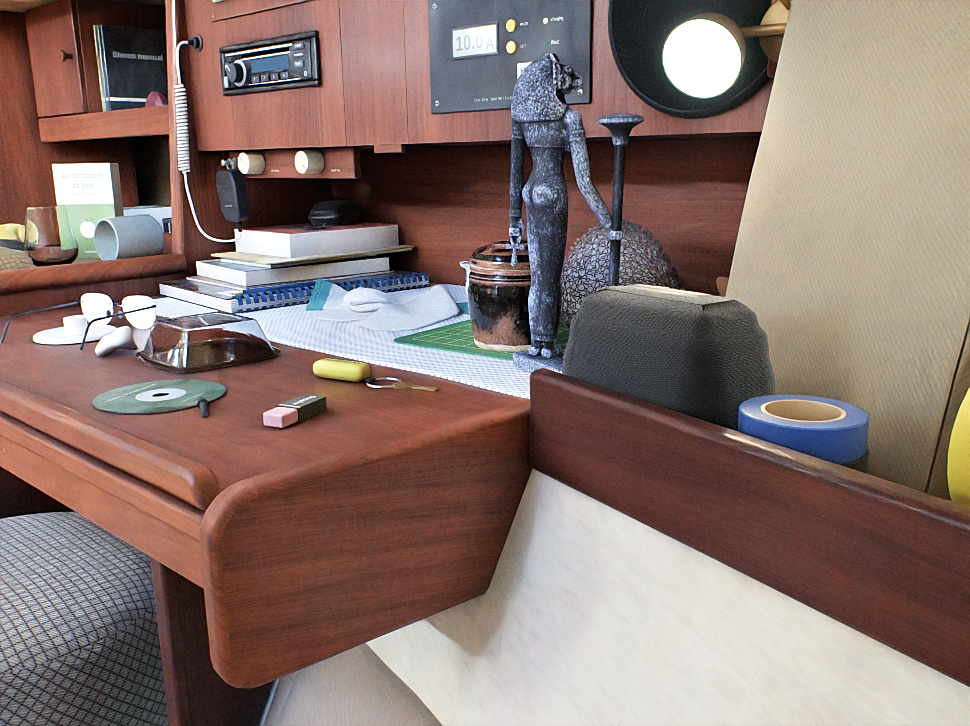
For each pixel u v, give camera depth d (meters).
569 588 0.536
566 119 0.813
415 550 0.549
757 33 0.729
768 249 0.622
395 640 0.657
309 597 0.505
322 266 1.426
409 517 0.541
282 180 1.613
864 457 0.440
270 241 1.448
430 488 0.548
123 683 0.801
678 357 0.502
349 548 0.517
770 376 0.517
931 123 0.488
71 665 0.765
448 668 0.598
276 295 1.307
